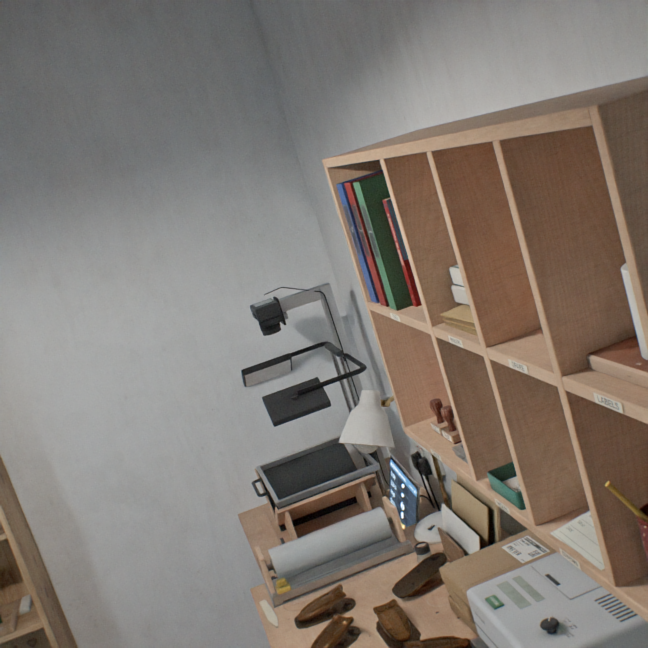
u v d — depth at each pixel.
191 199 3.226
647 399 0.981
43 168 3.105
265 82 3.229
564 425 1.412
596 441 1.160
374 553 2.375
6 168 3.079
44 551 3.272
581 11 1.236
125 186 3.171
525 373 1.253
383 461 3.135
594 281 1.131
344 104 2.489
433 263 1.583
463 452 1.762
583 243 1.121
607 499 1.174
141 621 3.384
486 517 2.104
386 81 2.097
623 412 1.008
